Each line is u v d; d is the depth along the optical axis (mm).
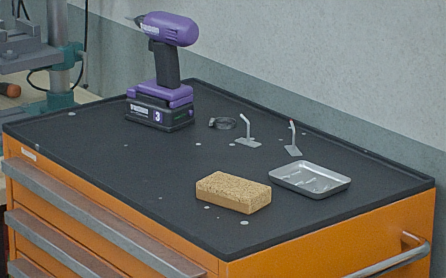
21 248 2296
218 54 2467
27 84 2947
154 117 2241
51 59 2528
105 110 2341
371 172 2064
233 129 2251
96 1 2796
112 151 2142
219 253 1761
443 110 2005
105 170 2061
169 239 1865
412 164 2089
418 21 2005
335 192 1972
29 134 2216
